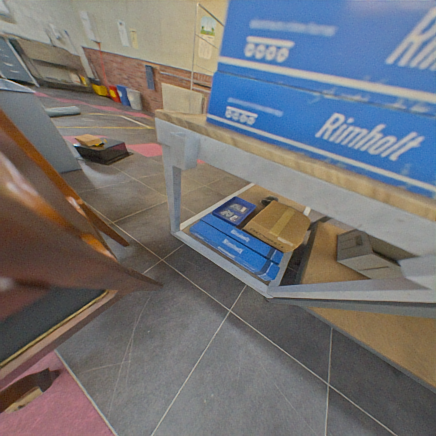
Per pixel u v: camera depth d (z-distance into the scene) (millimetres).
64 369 430
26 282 80
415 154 147
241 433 409
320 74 146
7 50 2839
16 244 55
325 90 151
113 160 1450
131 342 502
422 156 146
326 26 126
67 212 197
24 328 200
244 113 209
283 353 565
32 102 789
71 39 3558
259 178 222
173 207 497
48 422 364
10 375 193
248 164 216
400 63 119
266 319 644
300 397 485
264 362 534
